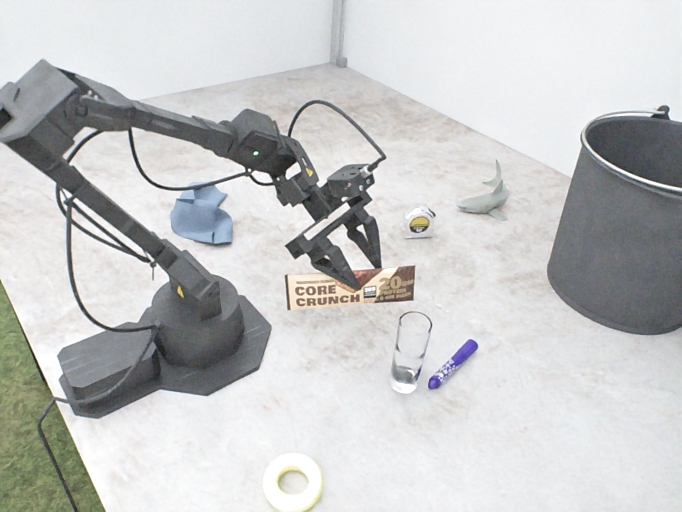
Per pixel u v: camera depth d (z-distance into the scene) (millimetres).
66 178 561
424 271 1015
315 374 810
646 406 801
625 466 721
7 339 1931
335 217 1137
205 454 698
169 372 785
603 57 1175
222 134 656
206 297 738
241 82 1685
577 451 734
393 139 1439
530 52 1306
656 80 1108
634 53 1124
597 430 763
